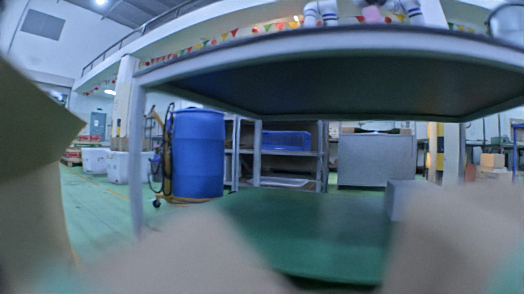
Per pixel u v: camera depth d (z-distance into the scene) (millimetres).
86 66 6478
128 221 1263
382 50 431
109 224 1126
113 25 8072
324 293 694
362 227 856
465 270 50
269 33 513
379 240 696
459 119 1221
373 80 777
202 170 1737
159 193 1731
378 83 805
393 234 734
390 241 672
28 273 166
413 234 102
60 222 501
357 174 2858
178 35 3527
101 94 7935
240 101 1326
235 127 2643
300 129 2953
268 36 514
